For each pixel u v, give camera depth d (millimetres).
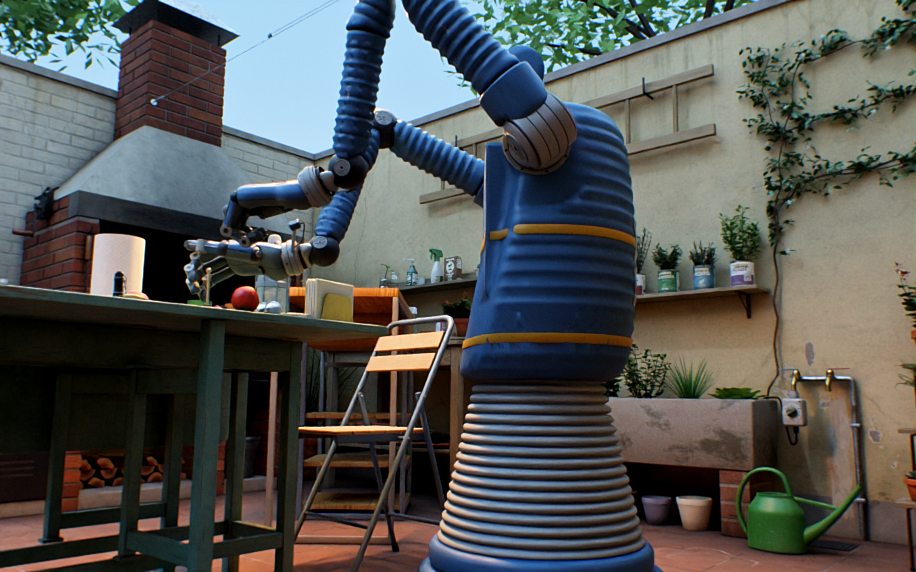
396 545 2640
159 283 4591
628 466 3674
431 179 4841
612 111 3965
